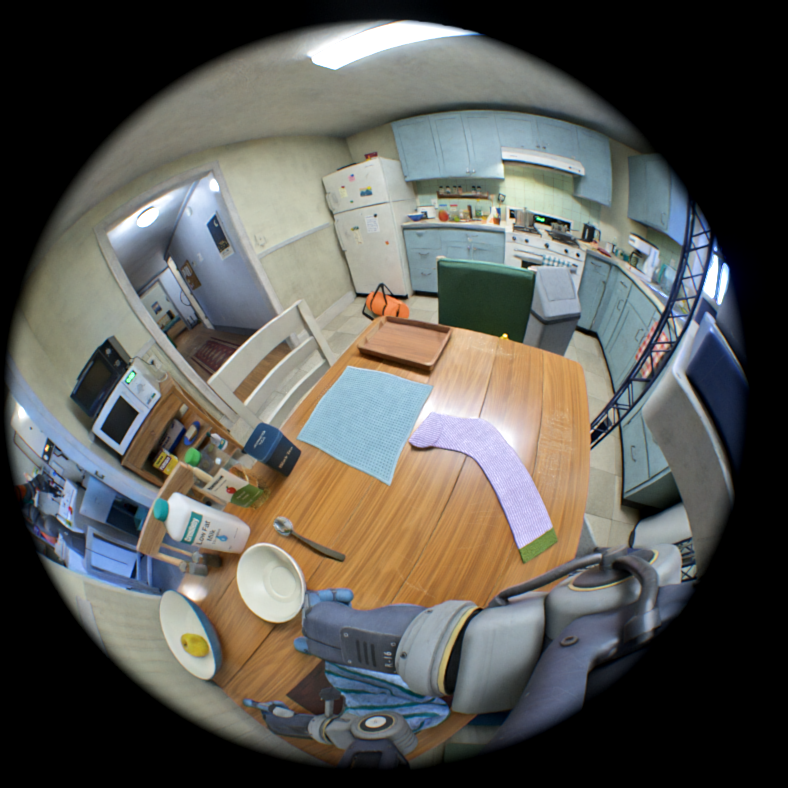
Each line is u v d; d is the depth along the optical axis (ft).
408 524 1.187
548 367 1.659
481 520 1.088
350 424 1.762
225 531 1.058
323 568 1.078
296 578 1.017
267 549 1.087
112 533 2.052
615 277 2.808
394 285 7.342
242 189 3.149
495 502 1.132
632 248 2.239
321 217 5.751
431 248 5.922
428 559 1.018
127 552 2.181
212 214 3.704
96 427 1.410
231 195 3.021
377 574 1.013
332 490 1.433
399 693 0.343
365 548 1.135
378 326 2.469
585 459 1.062
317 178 4.733
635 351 2.261
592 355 4.310
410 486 1.345
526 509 1.021
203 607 0.798
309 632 0.260
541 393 1.518
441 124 2.563
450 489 1.268
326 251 6.620
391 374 2.017
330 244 6.627
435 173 4.222
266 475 1.604
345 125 3.180
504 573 0.829
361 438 1.657
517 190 3.836
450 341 2.152
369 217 5.486
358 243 6.516
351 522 1.262
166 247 6.763
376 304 6.806
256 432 1.468
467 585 0.852
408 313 6.616
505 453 1.299
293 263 5.729
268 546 1.058
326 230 6.193
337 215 5.831
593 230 2.831
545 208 3.740
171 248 6.575
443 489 1.280
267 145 2.697
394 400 1.821
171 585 2.371
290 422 1.918
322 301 7.390
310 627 0.266
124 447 1.997
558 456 1.164
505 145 2.330
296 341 6.944
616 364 3.131
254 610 0.746
